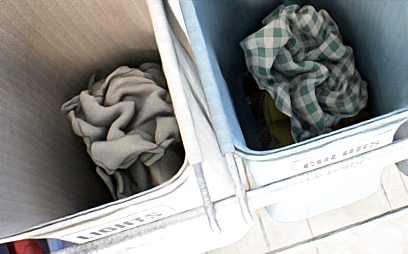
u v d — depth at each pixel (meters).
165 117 0.781
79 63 0.870
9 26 0.690
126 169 0.816
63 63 0.831
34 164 0.689
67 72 0.856
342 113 0.835
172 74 0.534
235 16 0.885
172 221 0.499
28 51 0.740
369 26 0.783
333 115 0.838
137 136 0.739
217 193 0.780
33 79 0.759
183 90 0.532
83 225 0.527
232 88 1.113
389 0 0.658
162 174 0.773
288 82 0.815
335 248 1.269
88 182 0.889
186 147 0.512
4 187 0.594
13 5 0.672
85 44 0.814
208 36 0.712
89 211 0.493
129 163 0.734
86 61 0.874
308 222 1.287
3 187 0.592
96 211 0.492
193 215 0.501
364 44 0.859
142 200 0.504
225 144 0.512
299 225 1.285
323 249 1.268
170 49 0.544
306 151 0.539
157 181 0.780
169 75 0.534
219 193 0.787
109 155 0.712
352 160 0.519
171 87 0.531
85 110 0.755
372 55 0.833
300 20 0.829
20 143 0.670
